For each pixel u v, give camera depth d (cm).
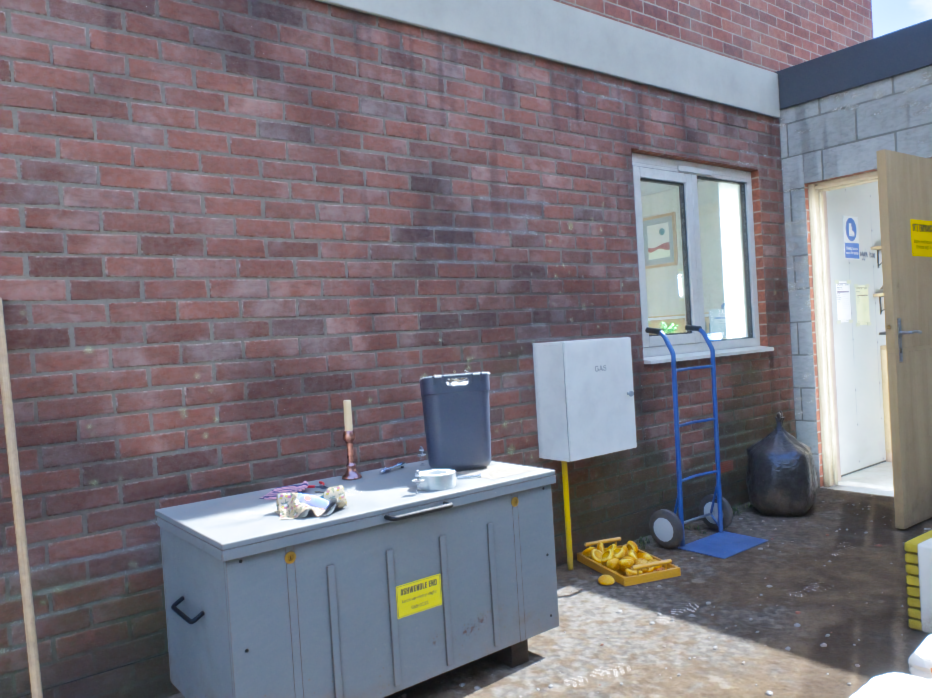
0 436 223.2
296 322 283.5
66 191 235.9
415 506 229.3
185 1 260.6
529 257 359.7
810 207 496.2
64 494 233.5
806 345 500.2
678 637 273.4
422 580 231.8
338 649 212.7
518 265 354.9
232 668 194.6
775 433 442.6
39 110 231.9
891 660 245.0
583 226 383.3
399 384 311.9
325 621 211.0
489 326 343.1
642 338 418.0
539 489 263.6
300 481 282.9
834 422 499.9
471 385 272.3
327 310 291.7
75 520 235.4
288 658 203.9
